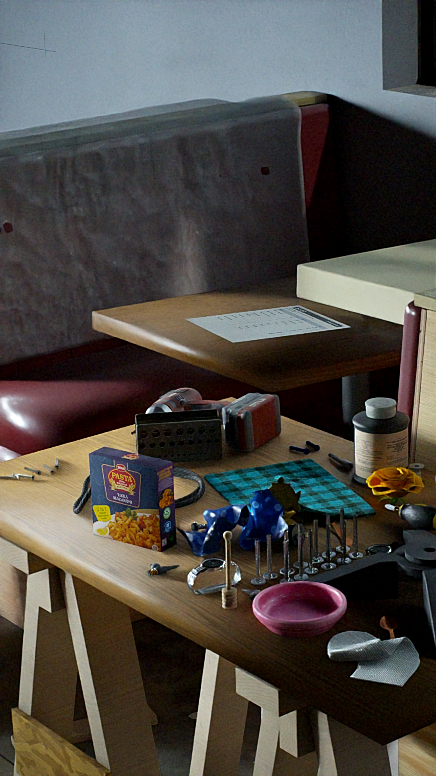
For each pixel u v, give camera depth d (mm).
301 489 2855
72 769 2921
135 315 3882
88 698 2850
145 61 5492
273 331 3755
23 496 2882
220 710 3342
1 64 6161
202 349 3617
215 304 3980
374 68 4693
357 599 2466
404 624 2392
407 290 3789
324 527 2716
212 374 4214
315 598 2447
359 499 2806
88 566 2635
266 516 2675
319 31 4831
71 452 3067
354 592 2463
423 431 2976
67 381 4204
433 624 2329
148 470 2618
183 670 4033
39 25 5918
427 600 2373
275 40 4984
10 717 3856
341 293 3932
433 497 2813
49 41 5892
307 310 3929
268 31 4999
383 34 4645
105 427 3949
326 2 4784
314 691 2255
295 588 2454
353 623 2401
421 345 2933
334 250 4877
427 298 2897
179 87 5384
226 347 3633
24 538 2772
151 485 2623
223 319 3850
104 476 2675
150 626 4252
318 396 4332
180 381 4173
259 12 5012
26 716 3023
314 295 3999
